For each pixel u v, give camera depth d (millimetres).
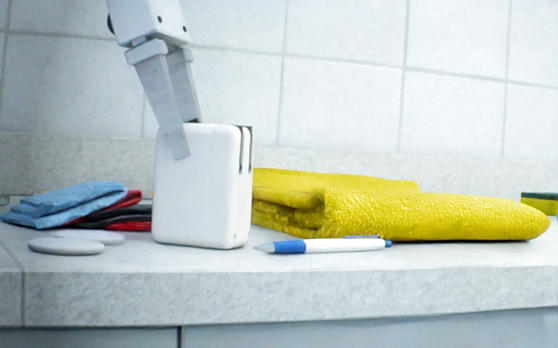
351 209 765
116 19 657
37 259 549
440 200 828
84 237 640
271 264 624
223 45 1195
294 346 638
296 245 688
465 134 1429
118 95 1118
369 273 646
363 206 773
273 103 1243
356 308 642
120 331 565
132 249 642
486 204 854
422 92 1378
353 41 1306
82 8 1080
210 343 602
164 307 562
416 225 806
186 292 570
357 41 1309
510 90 1473
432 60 1384
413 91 1369
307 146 1278
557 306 777
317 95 1280
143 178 1127
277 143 1253
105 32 1101
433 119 1393
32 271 511
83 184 790
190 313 572
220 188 673
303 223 821
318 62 1277
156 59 663
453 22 1400
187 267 577
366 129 1329
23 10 1035
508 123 1475
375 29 1324
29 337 530
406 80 1361
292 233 824
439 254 754
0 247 585
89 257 581
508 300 719
